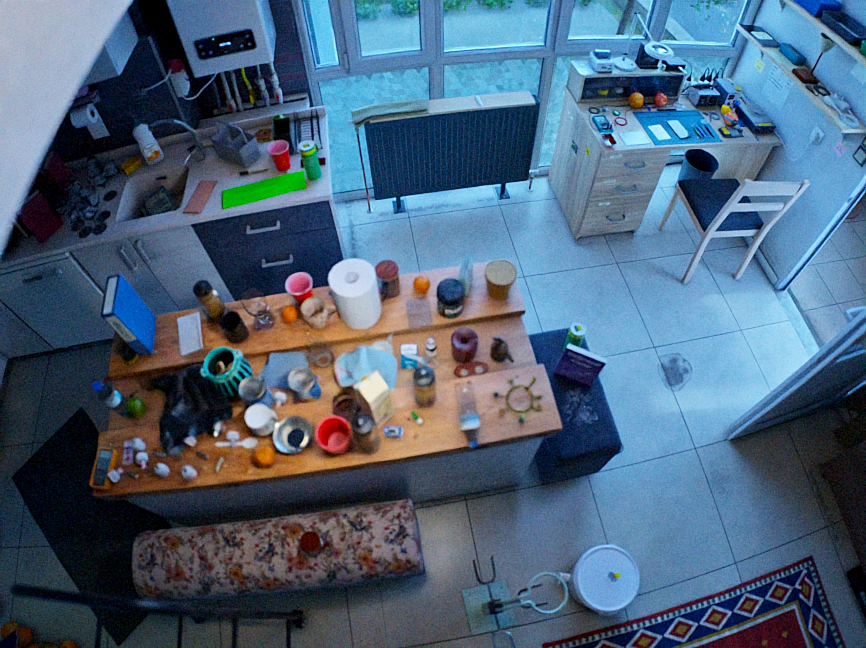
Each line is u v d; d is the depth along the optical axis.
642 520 2.203
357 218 3.242
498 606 1.770
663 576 2.060
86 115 1.997
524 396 1.660
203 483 1.517
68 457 2.394
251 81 2.458
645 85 2.636
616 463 2.357
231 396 1.717
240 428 1.617
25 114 0.462
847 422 2.359
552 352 2.186
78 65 0.574
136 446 1.539
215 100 2.502
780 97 2.482
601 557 1.929
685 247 3.068
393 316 1.838
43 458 2.385
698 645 1.876
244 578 1.724
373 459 1.558
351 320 1.768
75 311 2.411
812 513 2.148
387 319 1.831
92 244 2.036
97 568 2.090
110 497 1.518
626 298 2.866
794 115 2.412
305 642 1.959
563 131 2.959
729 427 2.393
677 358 2.649
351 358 1.726
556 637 1.951
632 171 2.629
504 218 3.213
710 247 3.067
